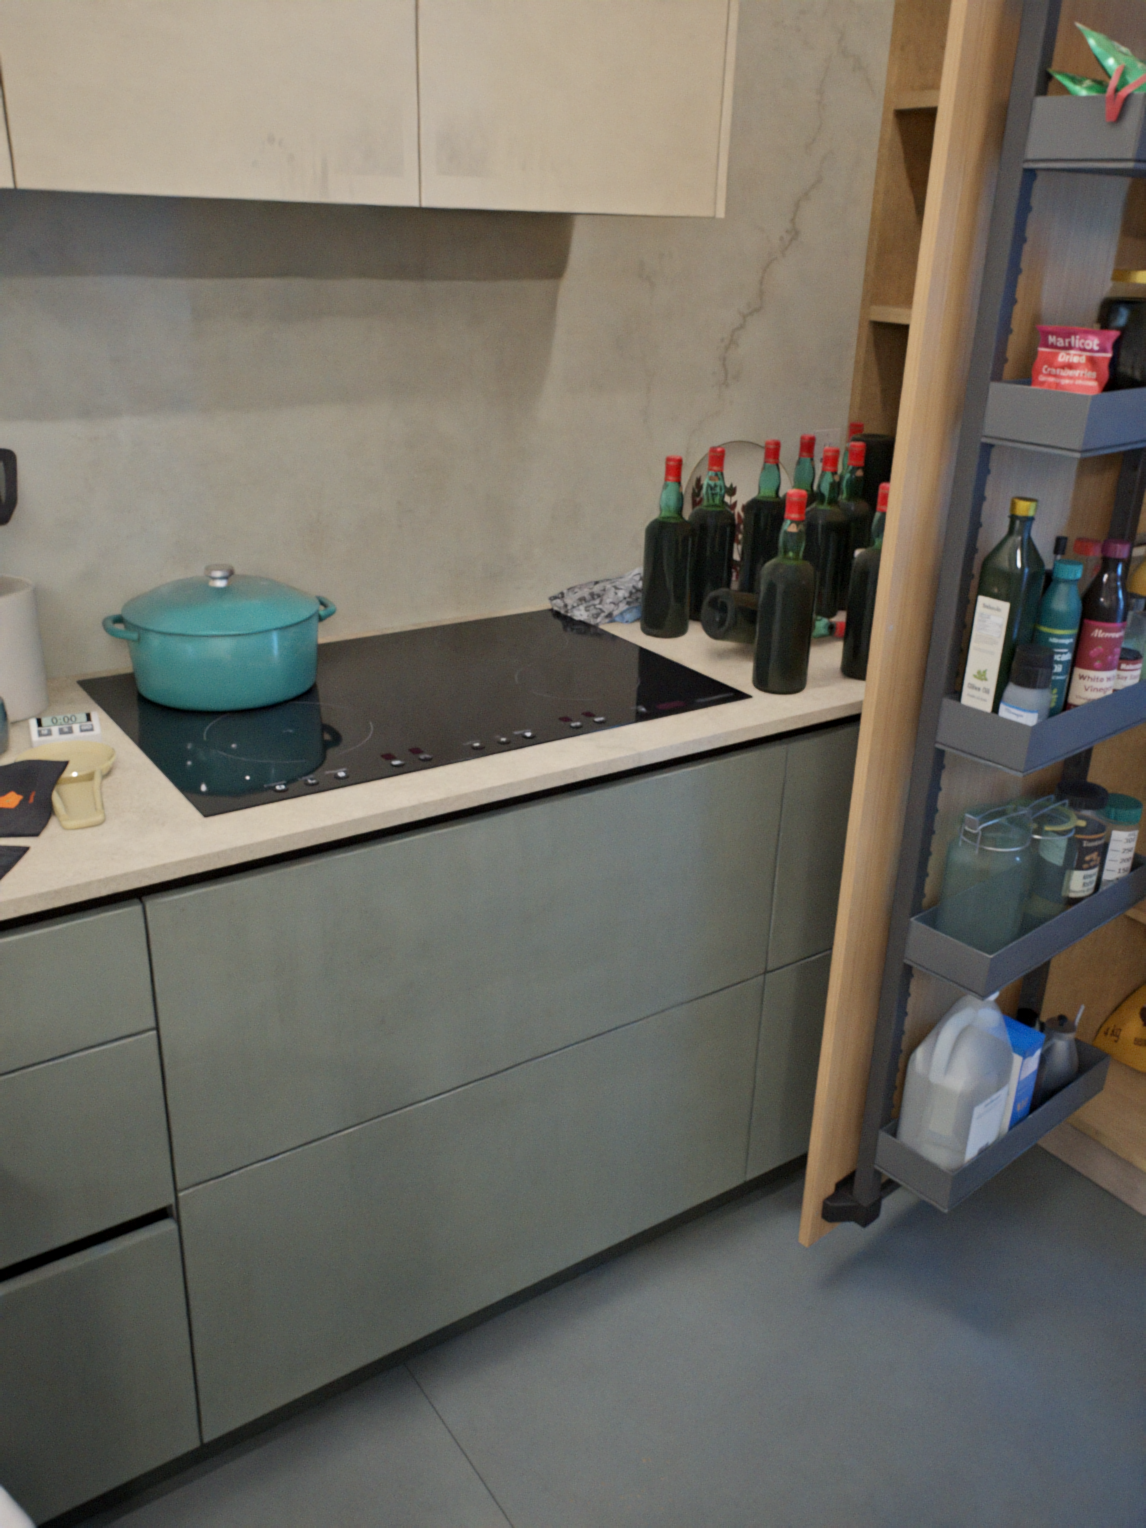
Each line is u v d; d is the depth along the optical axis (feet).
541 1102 5.850
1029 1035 6.287
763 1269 6.834
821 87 7.346
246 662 5.557
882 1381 6.203
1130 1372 6.309
